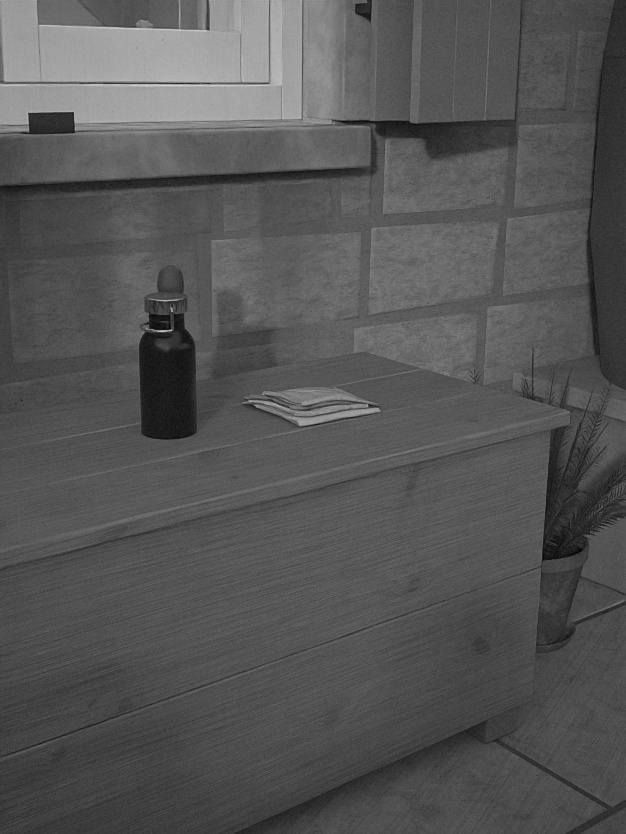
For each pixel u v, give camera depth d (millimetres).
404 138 2160
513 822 1634
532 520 1750
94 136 1732
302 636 1515
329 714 1577
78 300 1830
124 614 1336
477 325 2387
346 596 1547
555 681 2014
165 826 1444
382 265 2195
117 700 1357
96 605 1310
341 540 1519
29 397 1815
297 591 1492
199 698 1432
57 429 1597
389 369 1938
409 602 1625
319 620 1527
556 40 2346
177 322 1536
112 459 1478
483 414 1690
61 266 1799
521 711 1919
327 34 2040
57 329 1819
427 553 1625
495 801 1681
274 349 2086
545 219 2444
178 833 1460
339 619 1549
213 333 1998
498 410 1711
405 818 1640
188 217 1917
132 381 1922
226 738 1474
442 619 1676
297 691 1531
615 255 2224
